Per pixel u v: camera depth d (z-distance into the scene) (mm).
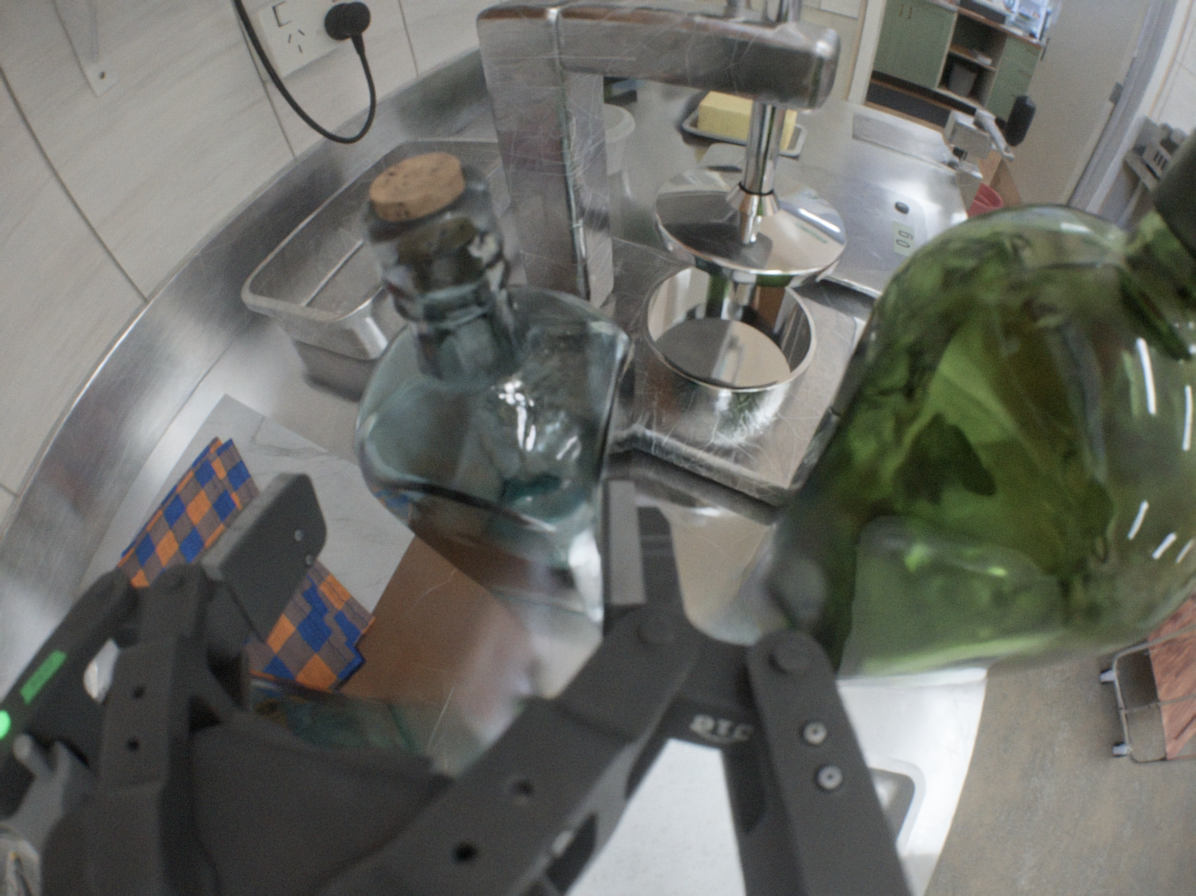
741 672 64
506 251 426
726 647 69
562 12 159
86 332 254
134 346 292
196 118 276
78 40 128
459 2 487
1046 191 1360
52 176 172
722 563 273
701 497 295
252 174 363
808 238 209
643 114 579
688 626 67
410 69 483
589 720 53
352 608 263
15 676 180
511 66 189
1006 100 2506
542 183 246
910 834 169
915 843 175
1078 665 889
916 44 2581
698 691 62
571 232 269
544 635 257
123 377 289
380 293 318
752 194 210
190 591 64
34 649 208
